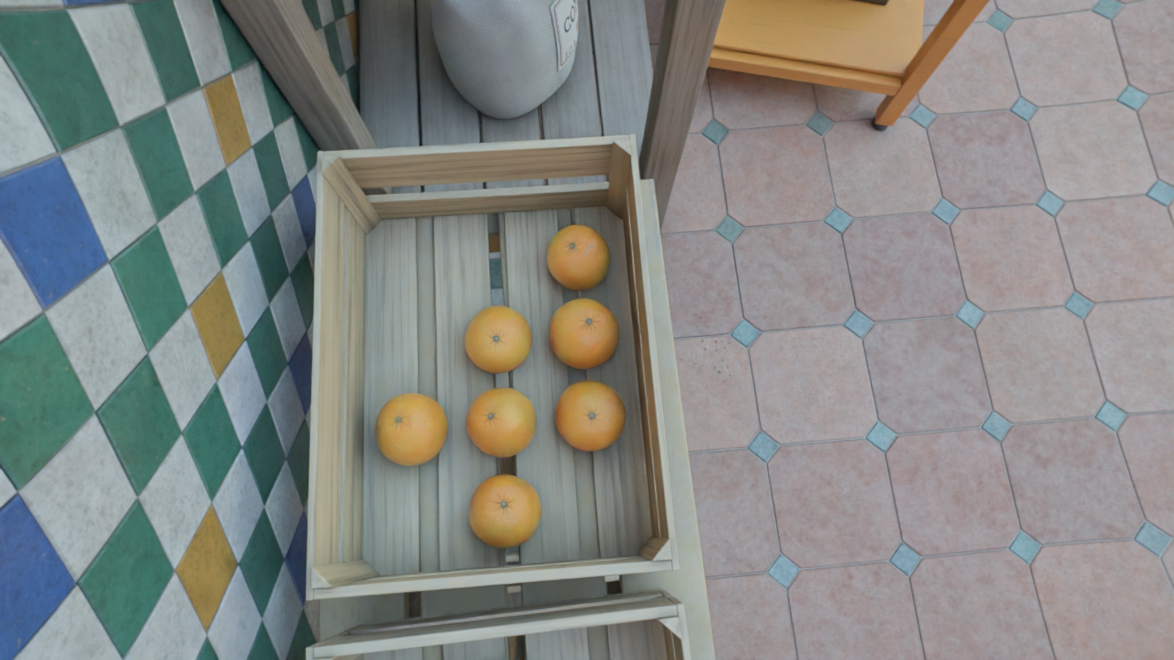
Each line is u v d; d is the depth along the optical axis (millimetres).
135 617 465
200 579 547
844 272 1276
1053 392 1226
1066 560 1155
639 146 1111
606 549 718
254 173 712
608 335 713
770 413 1208
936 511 1171
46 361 405
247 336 669
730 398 1214
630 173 691
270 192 750
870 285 1270
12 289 387
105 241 465
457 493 729
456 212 798
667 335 784
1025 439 1204
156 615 486
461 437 744
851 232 1296
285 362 750
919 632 1124
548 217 810
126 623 456
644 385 694
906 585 1140
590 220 810
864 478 1183
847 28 1232
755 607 1128
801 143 1341
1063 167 1337
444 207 784
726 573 1140
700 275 1271
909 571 1146
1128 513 1176
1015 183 1327
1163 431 1212
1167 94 1378
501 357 710
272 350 719
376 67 1139
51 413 405
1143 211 1316
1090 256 1292
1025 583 1144
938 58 1137
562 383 761
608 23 1168
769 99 1365
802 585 1138
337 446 653
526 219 809
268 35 704
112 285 469
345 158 671
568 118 1122
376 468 735
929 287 1271
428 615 706
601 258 742
